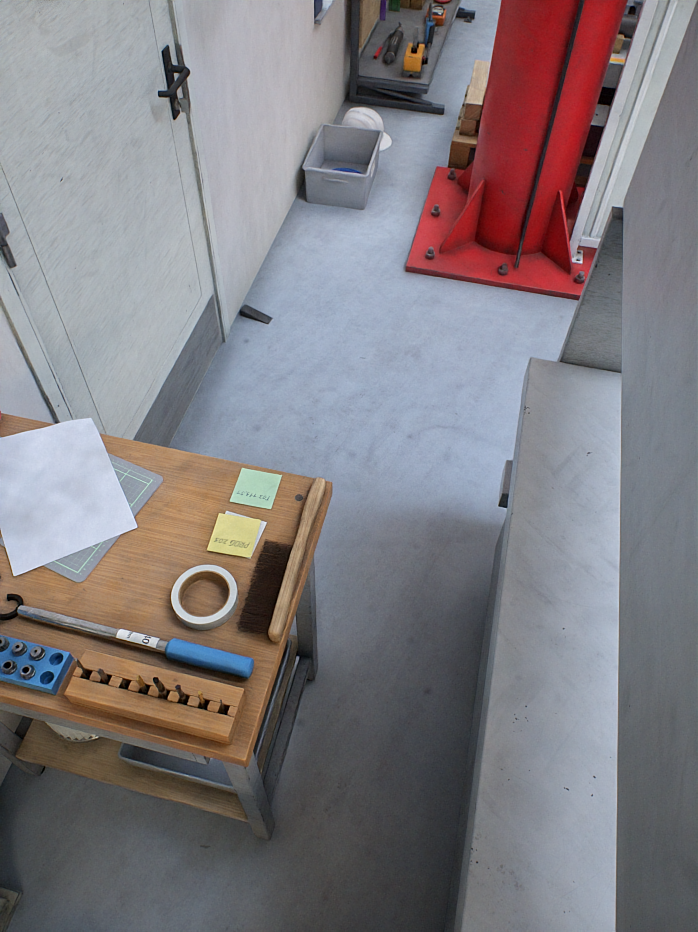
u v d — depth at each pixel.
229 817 1.747
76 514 1.248
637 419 0.964
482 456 2.437
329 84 3.542
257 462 2.404
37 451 1.323
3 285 1.389
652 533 0.801
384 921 1.623
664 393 0.864
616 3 2.333
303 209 3.288
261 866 1.685
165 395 2.304
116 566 1.192
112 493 1.277
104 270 1.775
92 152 1.619
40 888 1.649
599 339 1.609
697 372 0.761
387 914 1.631
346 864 1.690
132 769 1.621
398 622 2.064
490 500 2.328
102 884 1.657
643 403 0.950
